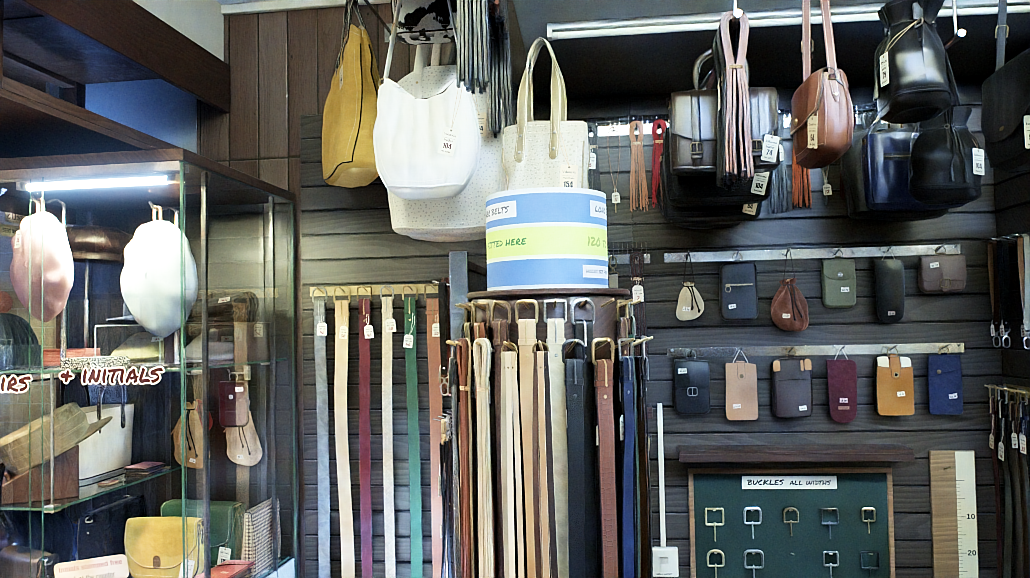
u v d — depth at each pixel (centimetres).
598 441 143.8
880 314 223.5
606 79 228.0
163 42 217.5
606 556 143.8
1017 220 211.8
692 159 181.5
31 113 186.5
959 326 224.1
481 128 187.8
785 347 229.2
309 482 245.4
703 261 232.9
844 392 223.6
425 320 242.9
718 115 175.2
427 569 239.9
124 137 217.3
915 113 149.4
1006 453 210.8
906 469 224.4
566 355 146.7
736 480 228.8
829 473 225.8
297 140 251.9
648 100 237.2
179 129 256.3
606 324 150.7
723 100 169.2
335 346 242.4
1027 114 140.5
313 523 244.8
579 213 152.3
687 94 182.0
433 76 192.5
